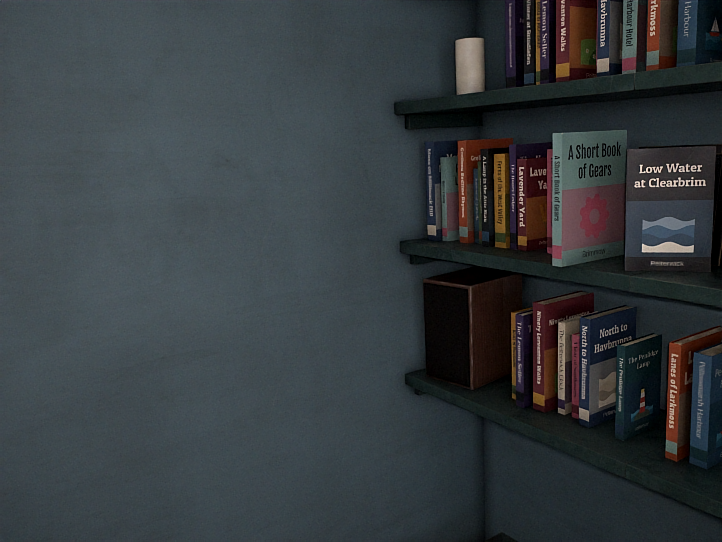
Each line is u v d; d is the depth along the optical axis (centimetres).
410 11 161.1
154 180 132.4
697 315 134.9
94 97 124.4
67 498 130.7
